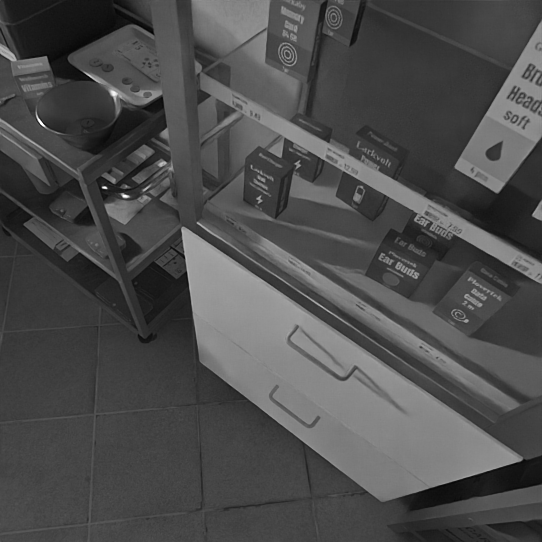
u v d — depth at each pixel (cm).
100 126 87.5
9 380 151.2
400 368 71.6
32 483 136.5
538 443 62.6
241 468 141.9
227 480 140.0
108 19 101.1
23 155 90.1
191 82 57.4
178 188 75.7
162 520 133.7
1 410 146.3
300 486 140.3
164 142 139.1
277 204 80.0
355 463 119.6
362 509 138.2
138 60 97.4
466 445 75.6
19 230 159.0
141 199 126.6
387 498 123.5
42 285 169.1
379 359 73.7
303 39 55.7
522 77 43.0
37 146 85.3
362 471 120.6
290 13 54.3
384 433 93.6
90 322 162.9
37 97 85.8
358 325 72.2
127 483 138.0
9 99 90.6
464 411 68.7
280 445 145.9
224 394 152.9
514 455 68.8
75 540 130.0
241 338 107.3
